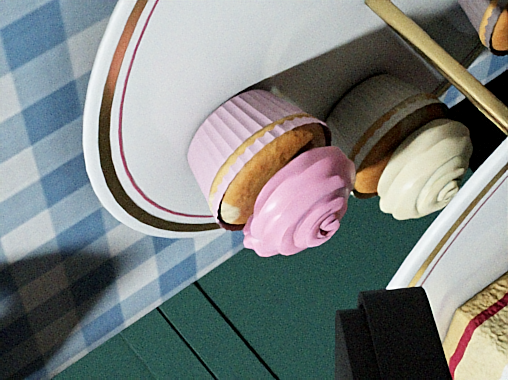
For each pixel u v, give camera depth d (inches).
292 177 17.84
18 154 17.57
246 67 18.48
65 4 15.88
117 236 21.24
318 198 18.03
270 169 18.34
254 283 78.80
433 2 21.01
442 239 14.14
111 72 16.27
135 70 16.62
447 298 16.11
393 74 22.02
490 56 26.36
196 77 17.76
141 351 75.91
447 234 14.13
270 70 19.02
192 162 18.93
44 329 21.93
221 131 18.41
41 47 16.18
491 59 26.52
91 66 17.21
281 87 19.64
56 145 18.04
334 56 20.07
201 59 17.50
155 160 18.69
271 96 18.93
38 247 19.77
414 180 20.43
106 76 16.28
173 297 77.89
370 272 79.25
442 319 16.70
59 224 19.69
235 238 24.49
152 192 19.34
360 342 3.76
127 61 16.35
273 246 18.46
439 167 20.55
